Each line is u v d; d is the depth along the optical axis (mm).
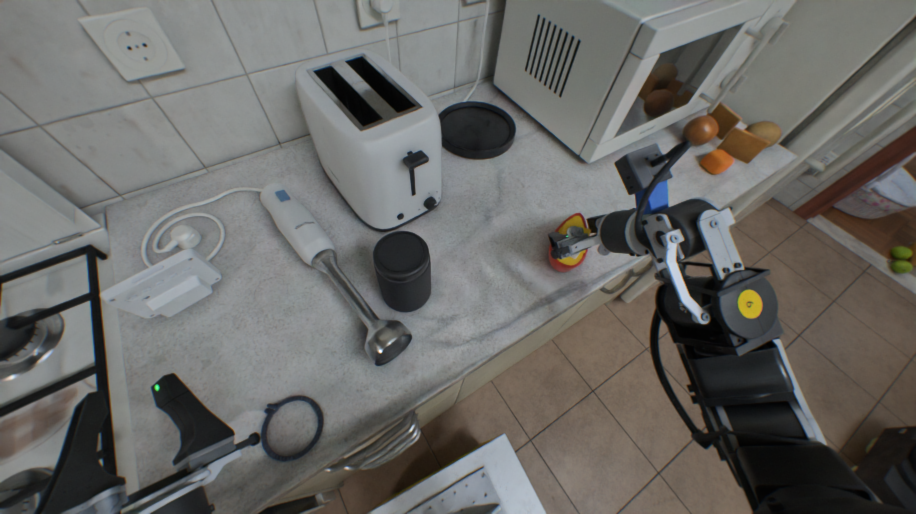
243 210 611
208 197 624
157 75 520
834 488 204
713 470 1198
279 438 419
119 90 509
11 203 488
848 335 1503
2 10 399
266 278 538
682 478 1181
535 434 1237
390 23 649
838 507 178
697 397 348
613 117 603
